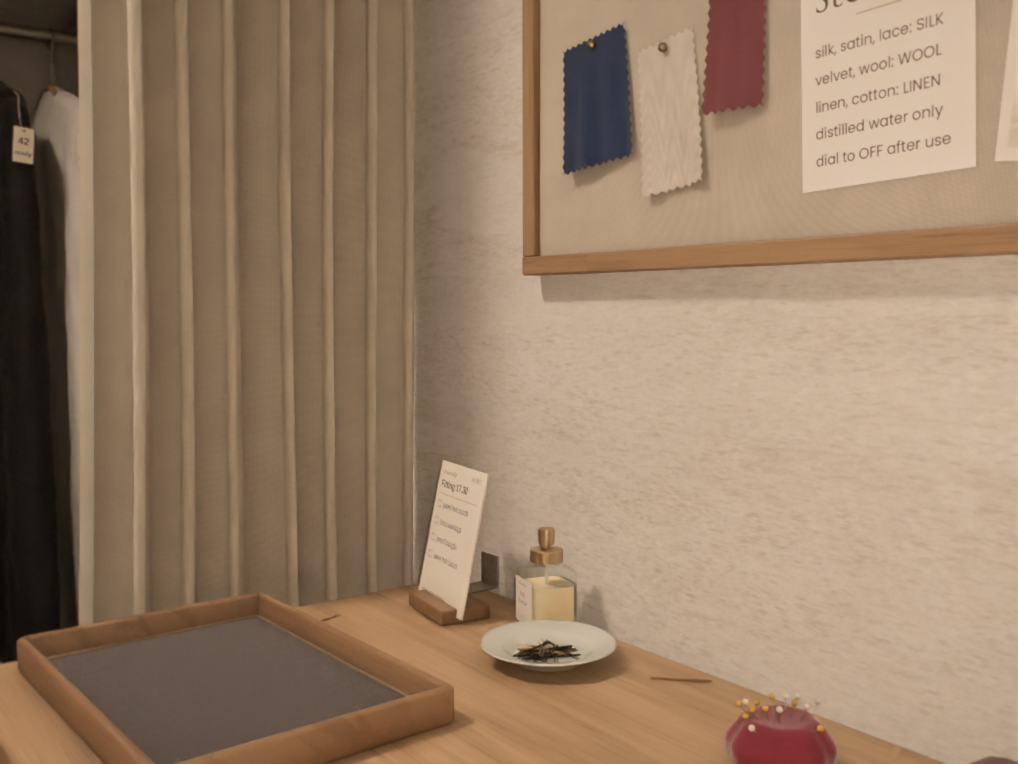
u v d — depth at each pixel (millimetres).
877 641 717
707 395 834
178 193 962
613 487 930
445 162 1128
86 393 952
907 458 692
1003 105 614
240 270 1058
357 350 1117
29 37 2054
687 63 814
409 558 1148
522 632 892
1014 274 628
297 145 1076
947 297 663
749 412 799
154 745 675
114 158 952
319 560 1098
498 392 1067
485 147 1066
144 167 981
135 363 943
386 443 1158
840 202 709
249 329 1058
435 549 1018
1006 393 635
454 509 998
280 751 639
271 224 1043
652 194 855
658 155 842
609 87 885
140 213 934
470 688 794
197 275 1018
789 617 777
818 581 754
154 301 992
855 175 698
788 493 773
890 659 709
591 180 915
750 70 760
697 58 808
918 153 660
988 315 642
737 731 647
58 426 2025
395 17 1117
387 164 1133
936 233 644
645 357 889
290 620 911
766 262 753
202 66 1005
